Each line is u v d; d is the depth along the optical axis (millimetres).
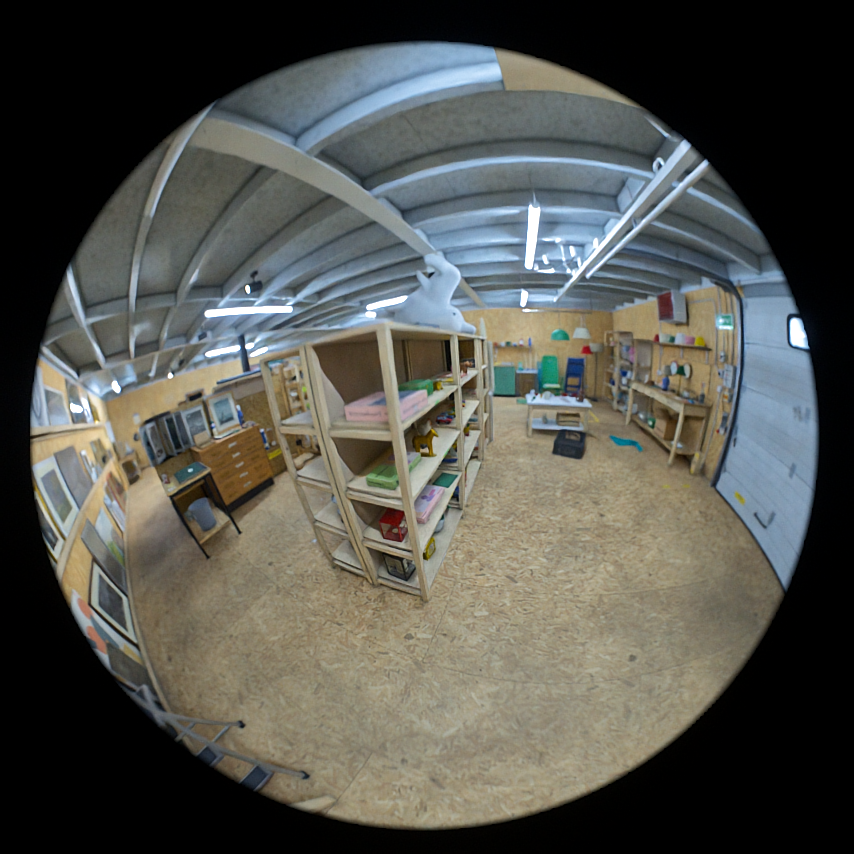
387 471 1089
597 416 3958
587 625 816
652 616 649
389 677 749
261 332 4094
